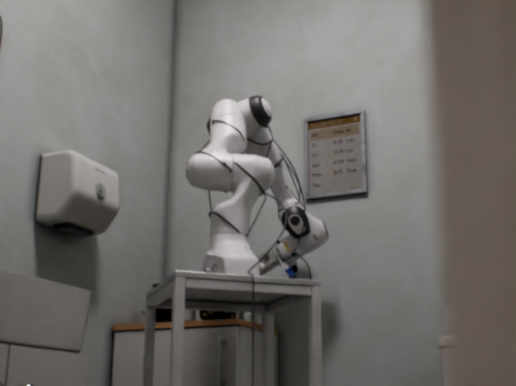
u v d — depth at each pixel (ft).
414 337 8.264
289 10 10.139
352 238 8.880
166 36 10.642
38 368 5.494
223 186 6.968
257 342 8.379
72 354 5.860
